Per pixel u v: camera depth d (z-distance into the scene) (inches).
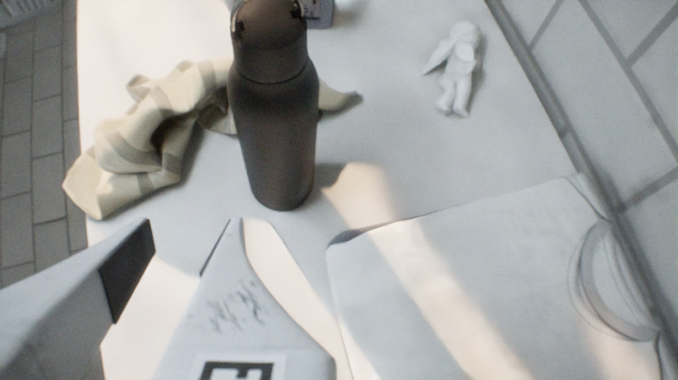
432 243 18.56
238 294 4.31
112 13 23.97
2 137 57.13
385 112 22.71
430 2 25.95
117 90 22.06
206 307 4.09
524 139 22.78
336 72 23.42
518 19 24.43
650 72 16.93
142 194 19.36
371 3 25.52
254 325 3.84
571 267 18.99
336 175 21.17
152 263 18.93
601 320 18.21
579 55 20.65
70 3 66.88
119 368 17.20
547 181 20.23
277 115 13.08
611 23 18.21
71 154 56.98
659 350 17.84
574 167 23.06
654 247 18.83
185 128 20.38
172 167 19.47
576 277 18.86
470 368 16.97
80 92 21.87
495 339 17.50
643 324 18.30
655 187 18.11
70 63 62.44
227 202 20.25
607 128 20.10
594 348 17.58
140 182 19.13
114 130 20.18
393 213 20.67
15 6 61.36
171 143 19.53
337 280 17.60
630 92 18.23
